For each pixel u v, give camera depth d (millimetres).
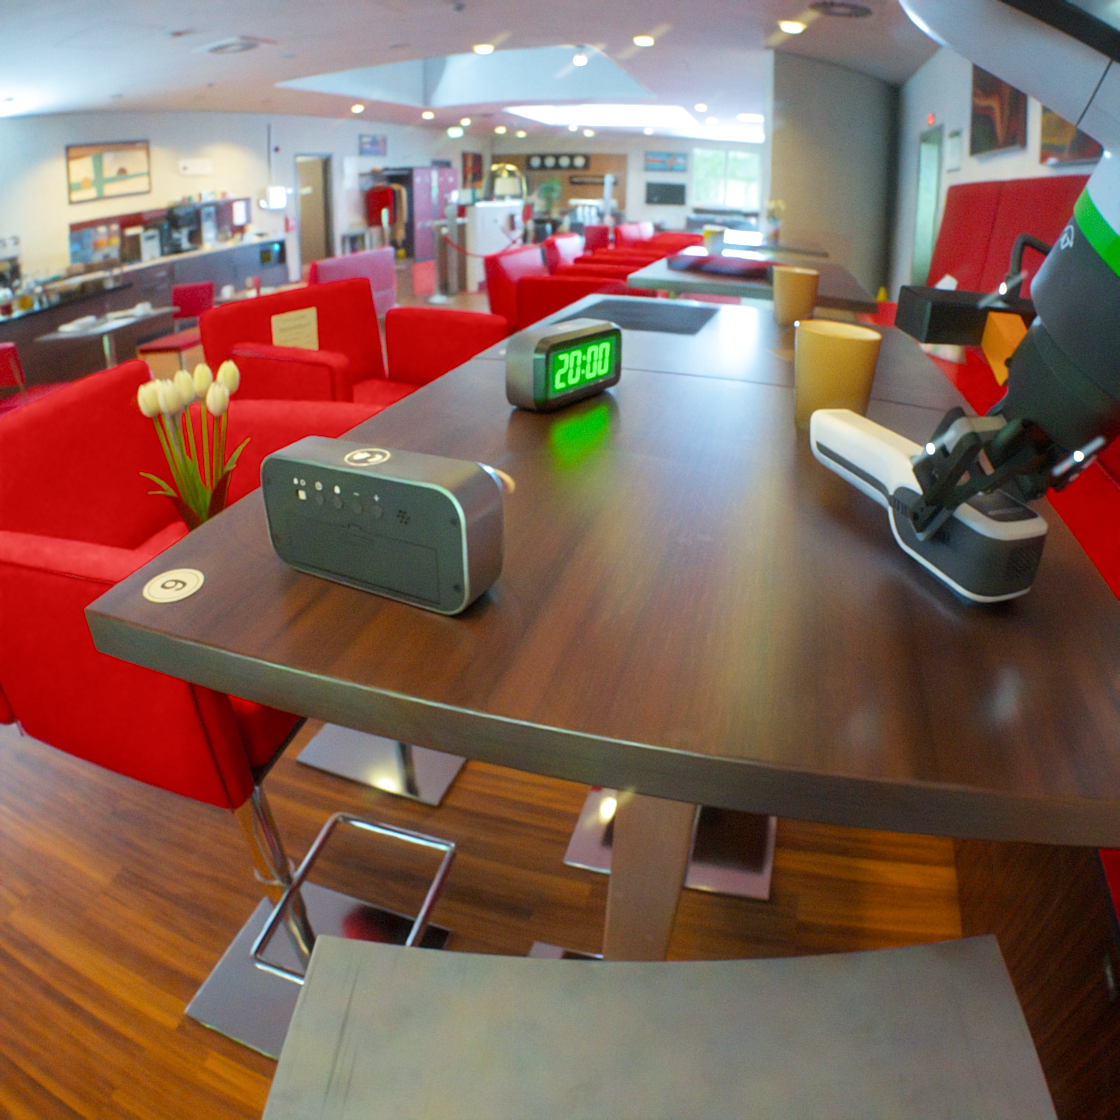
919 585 433
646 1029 281
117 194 6677
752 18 4370
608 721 325
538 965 313
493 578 408
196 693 563
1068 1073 676
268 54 5171
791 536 491
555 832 1590
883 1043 263
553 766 333
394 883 1444
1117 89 186
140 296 6842
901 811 292
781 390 836
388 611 404
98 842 1444
